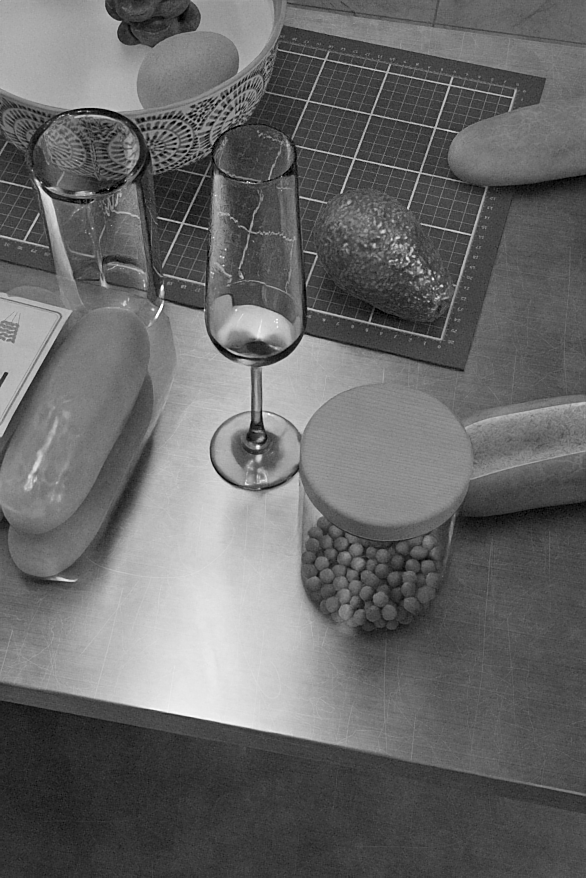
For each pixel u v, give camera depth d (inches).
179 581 31.42
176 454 33.47
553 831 56.39
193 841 55.88
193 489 32.88
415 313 34.98
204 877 55.05
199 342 35.52
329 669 30.20
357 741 29.24
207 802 56.83
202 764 57.77
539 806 56.99
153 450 33.52
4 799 56.78
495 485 31.20
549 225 38.16
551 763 29.04
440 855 55.73
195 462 33.34
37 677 29.98
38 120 34.90
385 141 39.85
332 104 40.72
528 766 28.99
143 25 38.96
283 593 31.28
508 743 29.28
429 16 98.99
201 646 30.47
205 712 29.57
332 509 26.70
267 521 32.40
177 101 37.35
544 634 30.80
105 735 58.45
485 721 29.56
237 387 34.69
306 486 27.25
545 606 31.21
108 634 30.61
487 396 34.67
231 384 34.75
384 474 27.07
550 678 30.18
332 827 56.31
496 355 35.44
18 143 36.52
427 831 56.29
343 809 56.75
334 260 34.35
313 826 56.32
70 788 57.08
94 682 29.93
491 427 32.15
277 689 29.90
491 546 32.11
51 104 39.37
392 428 27.73
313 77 41.40
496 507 31.62
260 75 36.33
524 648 30.59
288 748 29.97
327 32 42.79
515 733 29.42
